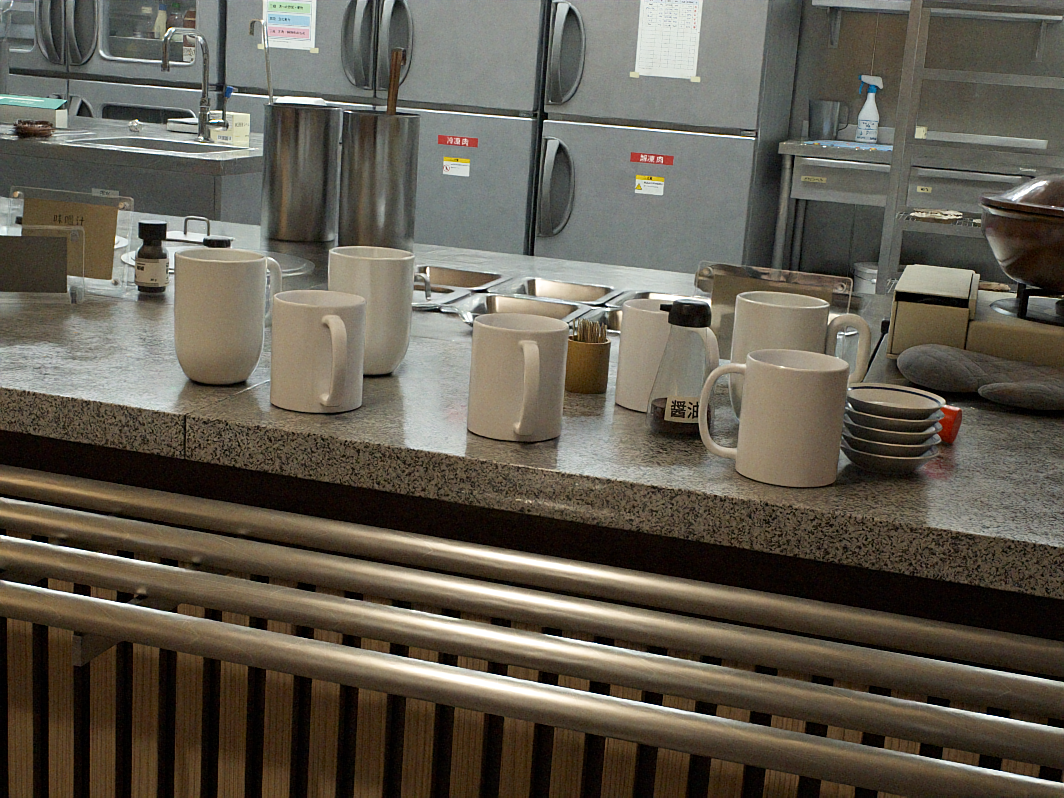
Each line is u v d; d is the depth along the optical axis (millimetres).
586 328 1479
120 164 3616
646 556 1218
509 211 5340
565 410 1390
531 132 5262
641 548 1218
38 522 1194
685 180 5135
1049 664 1060
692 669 978
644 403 1400
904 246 5791
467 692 935
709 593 1127
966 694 1002
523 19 5189
